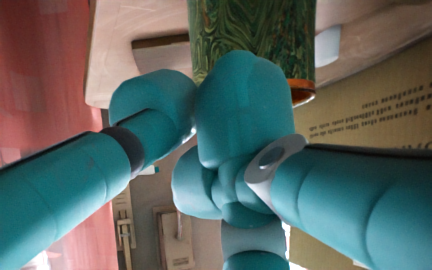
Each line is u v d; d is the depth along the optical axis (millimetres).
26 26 602
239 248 63
